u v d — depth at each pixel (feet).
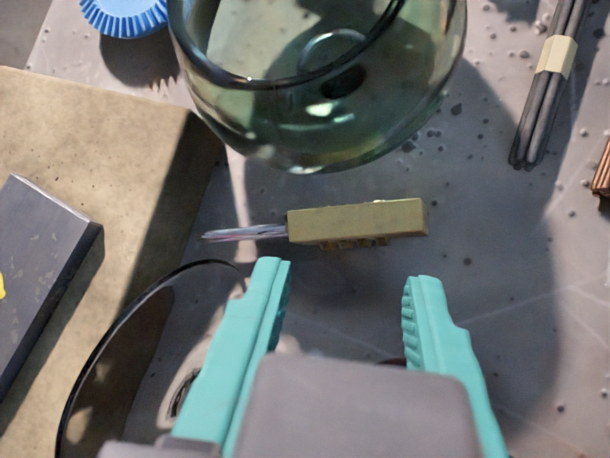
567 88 0.851
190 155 0.905
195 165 0.925
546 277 0.810
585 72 0.849
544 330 0.797
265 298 0.575
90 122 0.918
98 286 0.857
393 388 0.282
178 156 0.876
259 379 0.281
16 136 0.954
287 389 0.273
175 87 1.037
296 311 0.898
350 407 0.266
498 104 0.874
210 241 0.907
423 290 0.625
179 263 0.957
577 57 0.856
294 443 0.241
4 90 0.980
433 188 0.877
